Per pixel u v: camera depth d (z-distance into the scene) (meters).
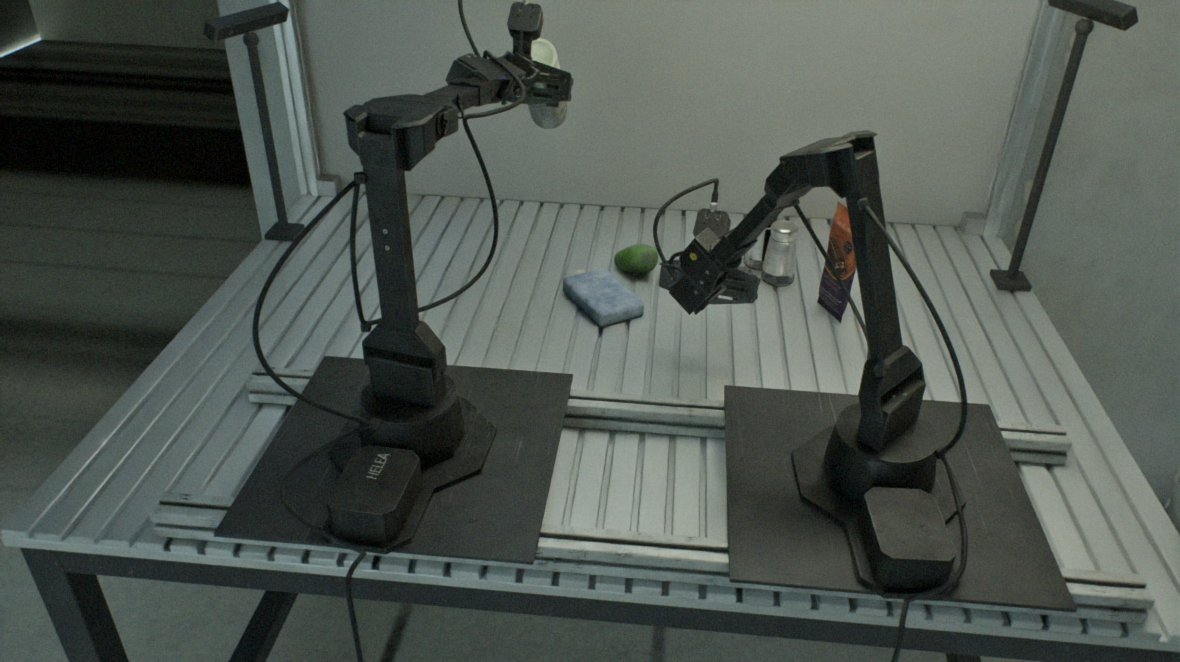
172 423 1.342
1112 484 1.270
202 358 1.484
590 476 1.263
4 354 3.074
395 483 1.095
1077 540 1.178
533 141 1.945
